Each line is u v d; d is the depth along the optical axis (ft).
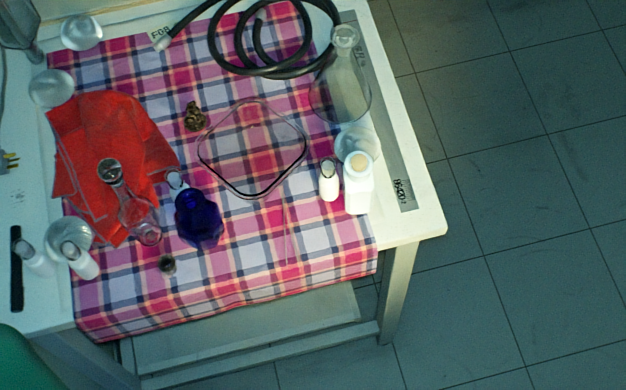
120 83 4.081
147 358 5.485
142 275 3.580
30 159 3.893
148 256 3.623
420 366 5.953
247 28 4.228
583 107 6.994
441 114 6.998
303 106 3.986
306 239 3.642
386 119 3.941
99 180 3.738
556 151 6.792
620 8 7.502
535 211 6.531
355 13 4.261
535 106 7.012
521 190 6.625
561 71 7.181
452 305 6.171
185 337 5.548
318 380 5.924
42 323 3.496
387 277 4.536
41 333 3.536
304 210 3.712
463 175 6.706
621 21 7.430
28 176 3.848
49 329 3.515
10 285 3.533
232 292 3.660
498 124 6.934
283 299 5.661
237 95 4.027
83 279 3.579
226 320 5.598
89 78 4.101
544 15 7.487
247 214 3.710
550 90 7.087
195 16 4.206
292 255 3.605
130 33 4.236
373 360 5.984
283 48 4.160
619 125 6.897
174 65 4.126
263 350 5.549
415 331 6.081
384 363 5.971
